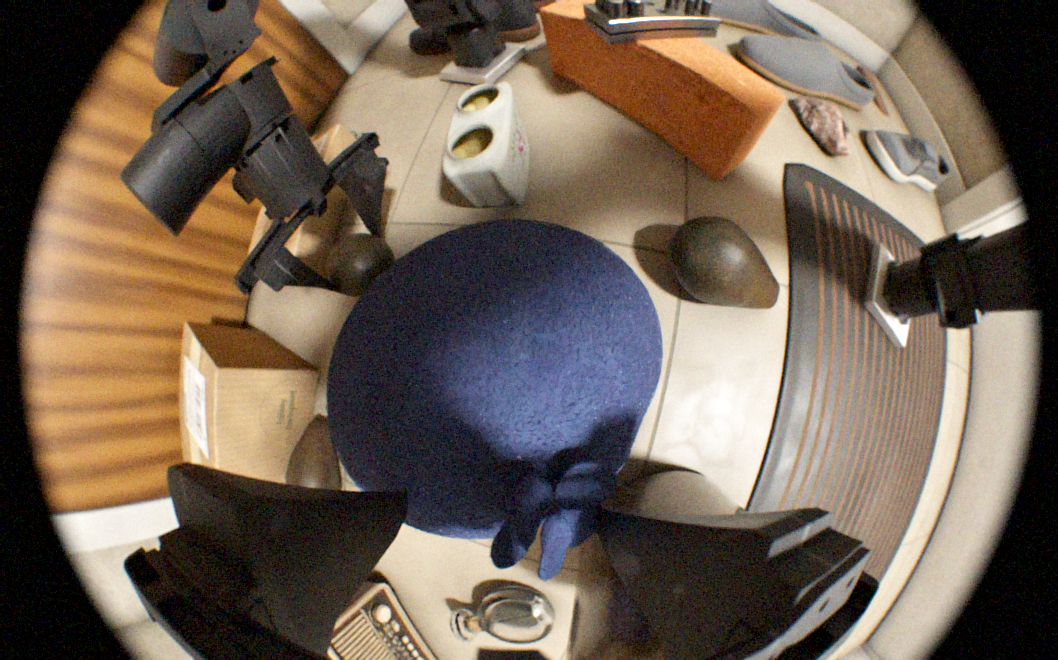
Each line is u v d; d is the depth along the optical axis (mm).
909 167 115
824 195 192
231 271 300
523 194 249
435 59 319
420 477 96
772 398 201
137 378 142
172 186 54
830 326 187
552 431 95
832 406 180
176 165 51
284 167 122
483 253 108
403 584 254
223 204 251
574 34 186
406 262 122
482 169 194
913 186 139
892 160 132
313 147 140
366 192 205
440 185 283
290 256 159
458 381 92
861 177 177
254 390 206
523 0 218
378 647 175
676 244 182
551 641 214
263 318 336
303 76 277
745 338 211
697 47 140
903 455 136
